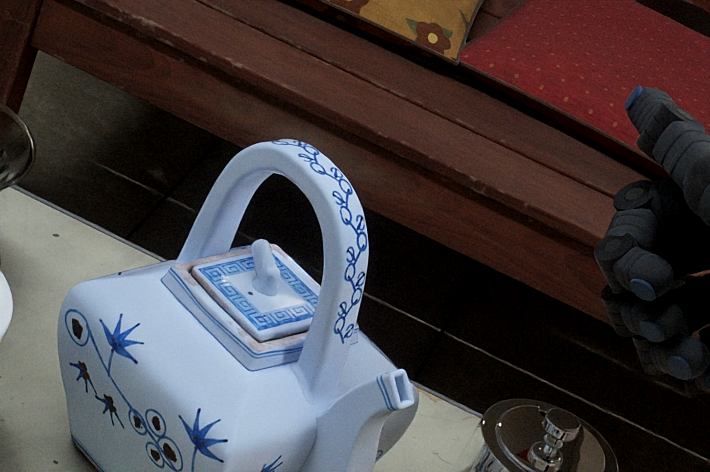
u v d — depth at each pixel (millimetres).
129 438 1024
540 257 2294
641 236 976
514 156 2345
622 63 2509
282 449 996
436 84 2431
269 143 1016
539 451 1083
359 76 2388
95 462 1069
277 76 2312
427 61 2477
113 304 1028
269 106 2322
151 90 2357
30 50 2403
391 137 2285
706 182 940
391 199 2320
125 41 2344
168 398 994
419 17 2457
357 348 1047
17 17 2359
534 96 2422
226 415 982
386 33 2449
